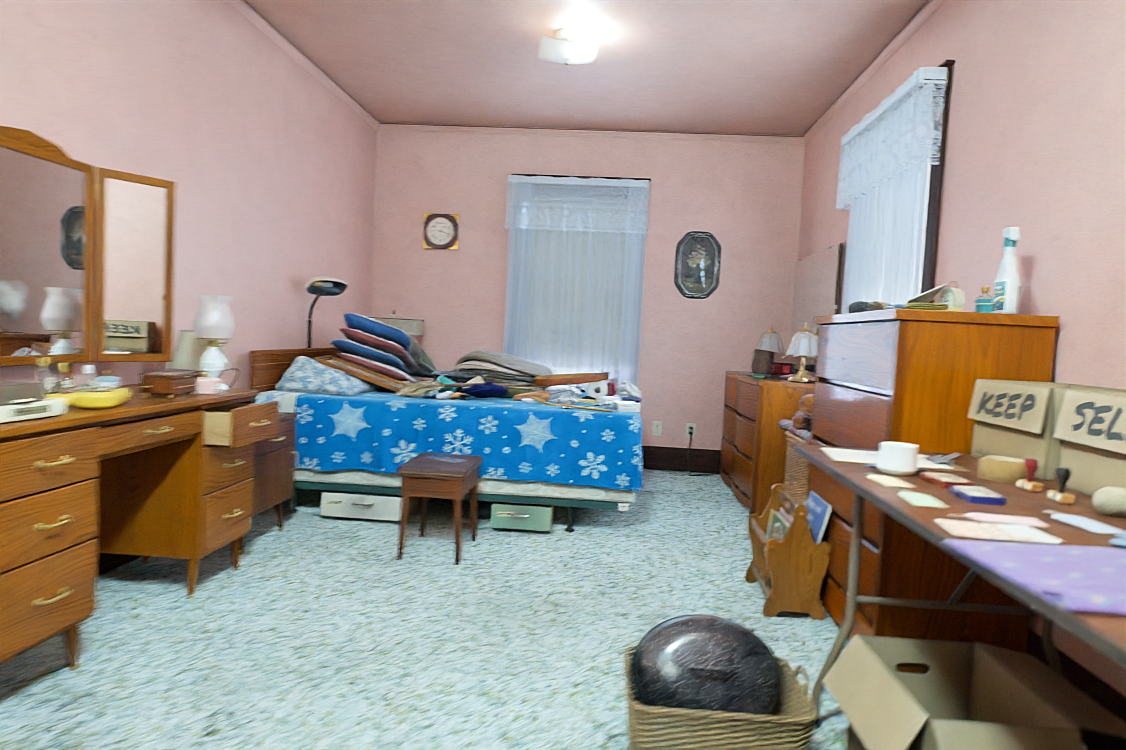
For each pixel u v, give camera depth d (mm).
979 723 1410
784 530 2718
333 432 3632
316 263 4576
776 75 4168
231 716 1859
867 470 1701
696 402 5504
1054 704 1492
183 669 2092
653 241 5460
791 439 3690
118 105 2729
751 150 5372
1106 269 1949
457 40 3896
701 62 4030
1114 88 1956
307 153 4362
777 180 5371
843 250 4276
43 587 1838
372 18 3670
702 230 5429
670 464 5526
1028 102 2375
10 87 2250
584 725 1887
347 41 3987
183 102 3124
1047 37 2287
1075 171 2107
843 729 1933
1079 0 2132
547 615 2604
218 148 3411
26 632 1792
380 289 5629
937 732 1399
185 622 2403
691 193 5420
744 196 5394
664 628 1913
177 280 3151
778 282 5411
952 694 1807
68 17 2465
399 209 5583
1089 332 2005
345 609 2576
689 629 1895
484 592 2805
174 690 1956
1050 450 1685
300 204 4305
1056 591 843
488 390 3822
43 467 1817
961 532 1146
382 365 4315
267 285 3957
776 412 4173
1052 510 1359
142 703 1887
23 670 2026
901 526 2183
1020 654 1777
